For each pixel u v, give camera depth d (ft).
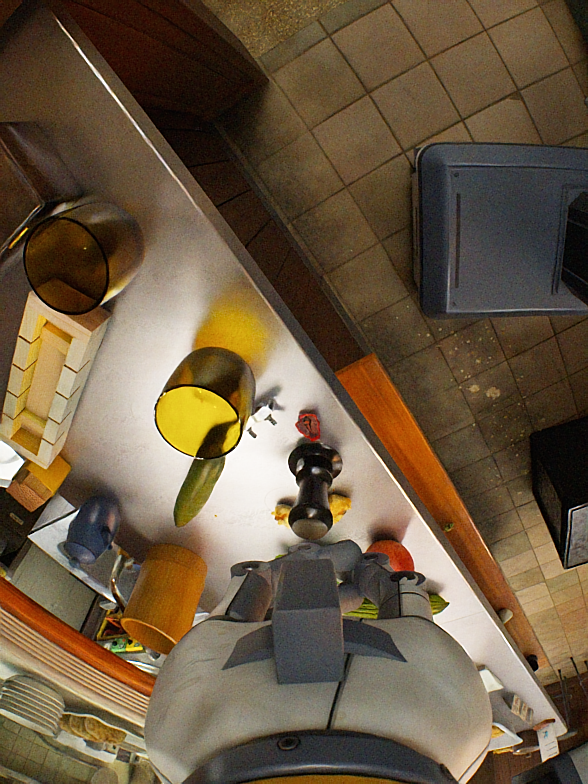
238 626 0.351
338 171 3.781
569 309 3.374
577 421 4.908
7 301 1.279
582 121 3.185
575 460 4.438
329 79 3.334
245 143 3.711
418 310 4.441
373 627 0.318
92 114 0.957
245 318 1.241
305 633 0.253
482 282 3.347
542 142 3.375
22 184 0.852
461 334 4.520
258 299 1.206
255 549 1.813
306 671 0.251
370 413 2.641
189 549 1.870
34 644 1.335
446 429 5.203
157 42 1.601
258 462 1.530
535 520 5.973
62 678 1.346
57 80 0.905
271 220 3.637
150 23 1.383
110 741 1.569
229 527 1.747
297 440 1.459
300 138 3.648
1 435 1.391
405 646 0.303
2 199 0.872
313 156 3.727
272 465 1.531
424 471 2.853
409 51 3.118
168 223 1.109
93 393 1.444
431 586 1.871
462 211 3.069
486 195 2.977
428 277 3.546
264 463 1.530
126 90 1.007
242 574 0.534
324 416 1.396
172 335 1.292
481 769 3.272
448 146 2.986
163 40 1.606
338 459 1.448
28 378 1.293
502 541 6.276
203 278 1.187
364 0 2.909
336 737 0.186
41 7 0.789
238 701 0.237
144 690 1.583
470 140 3.476
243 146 3.728
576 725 8.418
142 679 1.577
